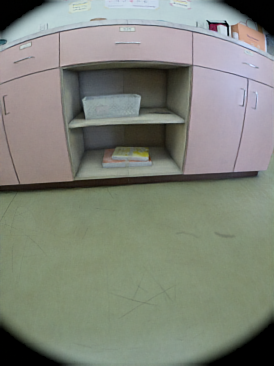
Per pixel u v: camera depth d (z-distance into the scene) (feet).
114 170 3.306
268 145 3.075
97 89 3.463
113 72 3.297
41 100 2.264
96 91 3.485
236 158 3.188
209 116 2.682
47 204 2.945
